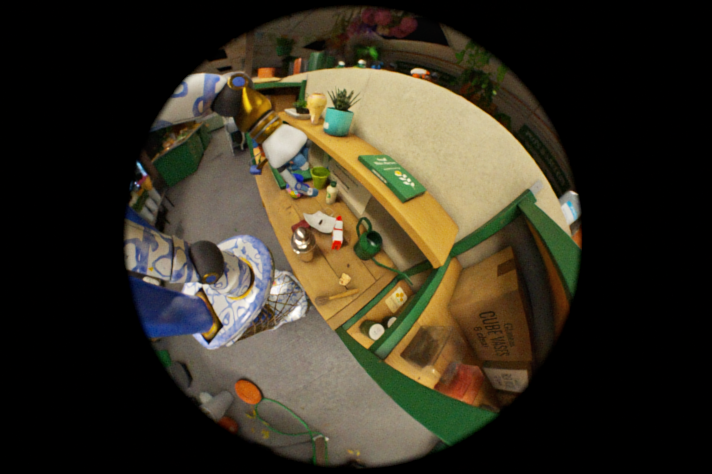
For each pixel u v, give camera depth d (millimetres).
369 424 469
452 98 143
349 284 526
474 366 159
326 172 720
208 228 1110
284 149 158
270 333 888
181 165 965
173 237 93
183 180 1178
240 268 283
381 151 411
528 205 92
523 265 152
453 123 187
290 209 629
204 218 1135
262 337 837
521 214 139
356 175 298
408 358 172
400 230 521
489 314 149
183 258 107
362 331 421
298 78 450
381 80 229
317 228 561
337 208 716
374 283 557
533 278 120
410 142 313
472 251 299
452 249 330
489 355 139
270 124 125
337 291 498
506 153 120
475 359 173
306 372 779
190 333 107
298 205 655
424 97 193
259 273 361
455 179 267
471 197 250
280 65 1861
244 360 623
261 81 326
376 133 382
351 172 307
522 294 95
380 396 737
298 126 399
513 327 92
